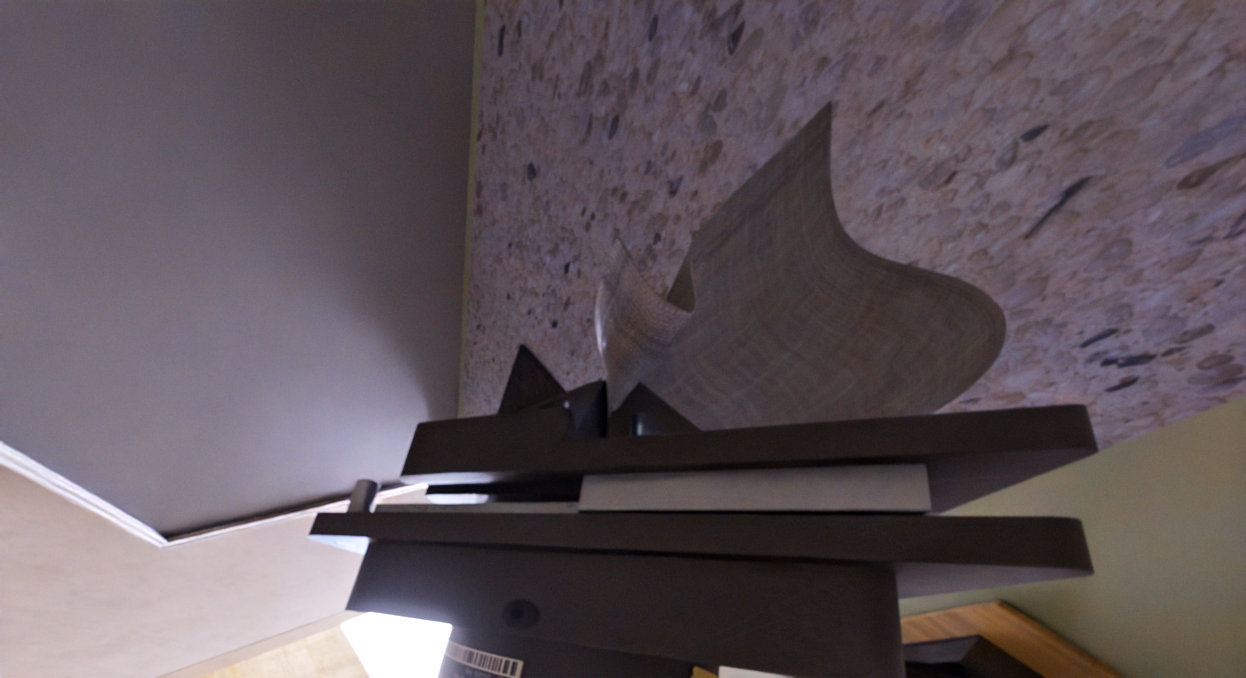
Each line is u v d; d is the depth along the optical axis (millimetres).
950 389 152
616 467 50
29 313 500
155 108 404
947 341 132
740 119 318
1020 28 212
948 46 231
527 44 418
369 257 621
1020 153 231
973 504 330
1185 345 222
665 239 412
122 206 454
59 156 404
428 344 821
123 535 1020
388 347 784
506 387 798
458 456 61
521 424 59
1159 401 237
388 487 1232
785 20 274
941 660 355
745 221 90
